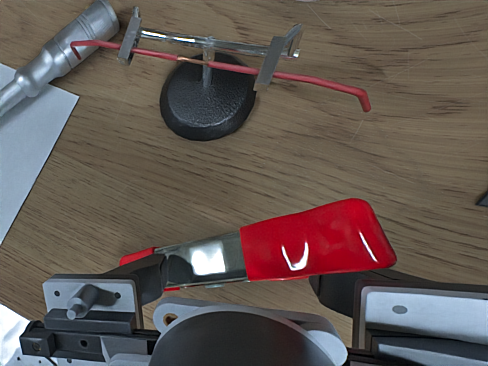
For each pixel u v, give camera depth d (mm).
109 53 295
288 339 84
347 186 235
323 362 83
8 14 325
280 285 234
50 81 304
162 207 262
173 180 264
